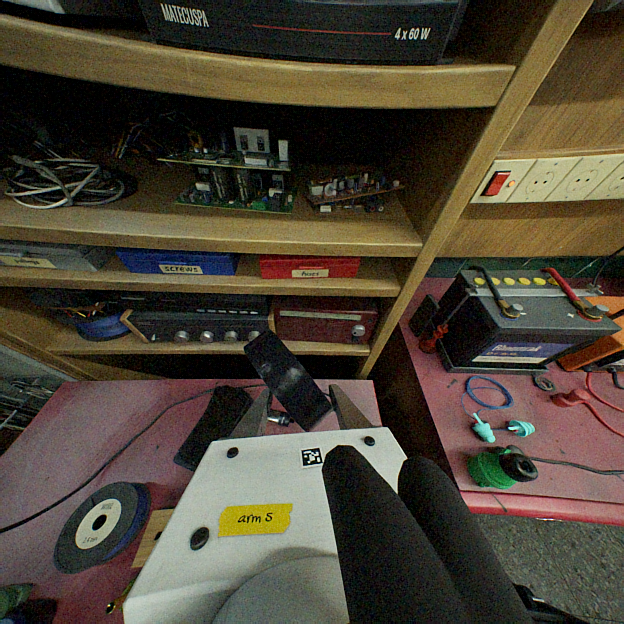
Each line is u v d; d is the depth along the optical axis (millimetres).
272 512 94
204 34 202
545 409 534
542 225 663
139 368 796
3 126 389
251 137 383
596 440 500
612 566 1025
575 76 451
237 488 105
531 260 779
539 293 496
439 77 200
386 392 801
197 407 550
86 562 370
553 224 662
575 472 462
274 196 358
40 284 377
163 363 924
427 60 212
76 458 486
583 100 475
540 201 577
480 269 540
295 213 366
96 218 324
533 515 421
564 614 802
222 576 77
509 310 449
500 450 453
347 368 834
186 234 312
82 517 399
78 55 194
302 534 87
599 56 437
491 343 487
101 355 656
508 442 486
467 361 550
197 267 374
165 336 519
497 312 464
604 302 581
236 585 76
